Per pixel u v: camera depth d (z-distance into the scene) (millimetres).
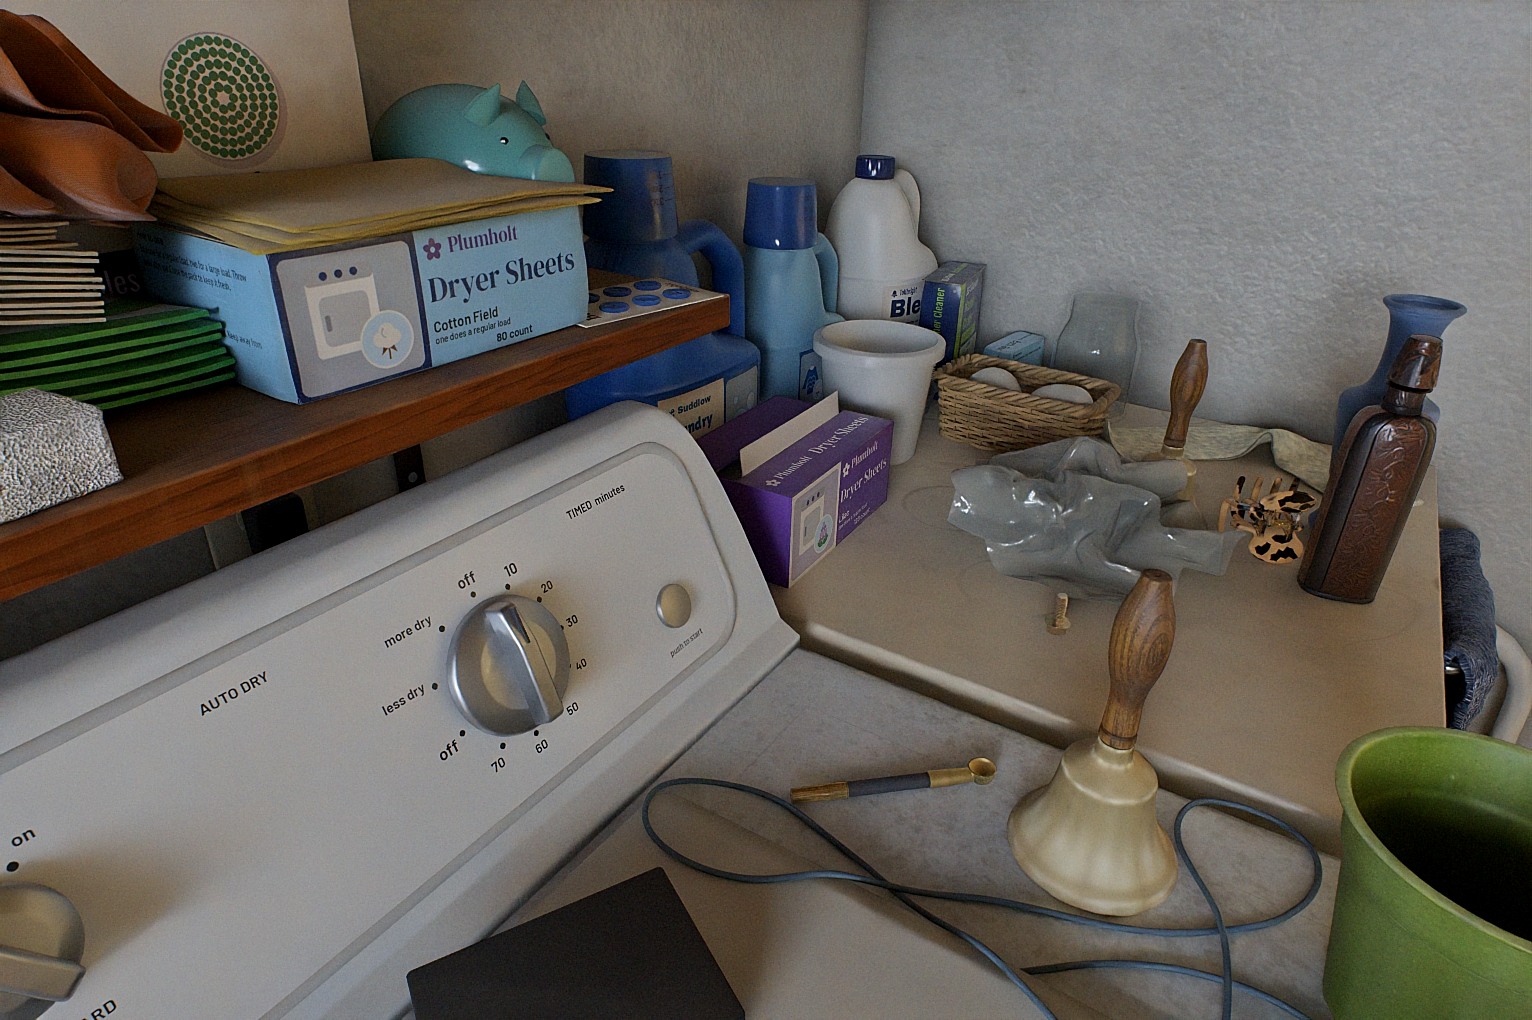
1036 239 1047
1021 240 1056
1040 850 445
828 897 413
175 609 349
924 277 1035
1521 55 775
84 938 298
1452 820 386
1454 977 317
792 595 668
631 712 500
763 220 850
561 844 444
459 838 412
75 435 283
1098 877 429
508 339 439
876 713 553
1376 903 337
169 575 548
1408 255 867
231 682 350
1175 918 427
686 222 756
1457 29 791
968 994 372
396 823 391
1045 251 1046
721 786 495
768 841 449
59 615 503
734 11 852
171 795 330
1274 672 601
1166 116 932
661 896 379
